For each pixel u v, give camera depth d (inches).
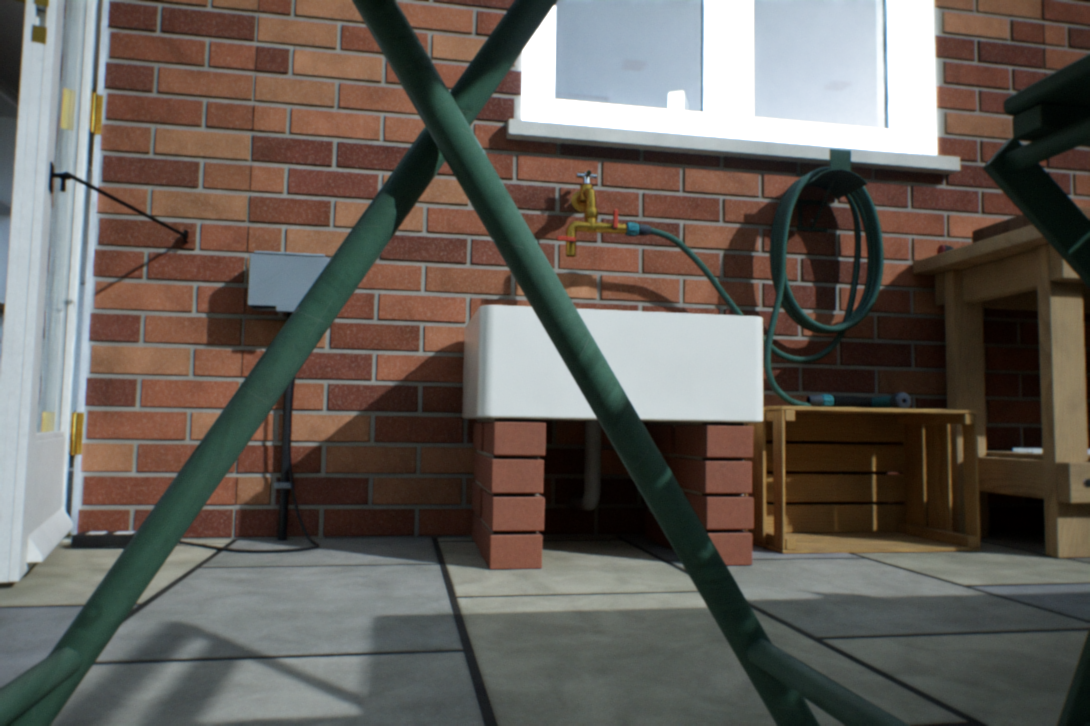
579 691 32.74
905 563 65.93
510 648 38.88
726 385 64.03
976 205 89.53
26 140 52.15
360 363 76.13
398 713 29.91
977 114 90.63
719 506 63.39
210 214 74.67
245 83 76.10
